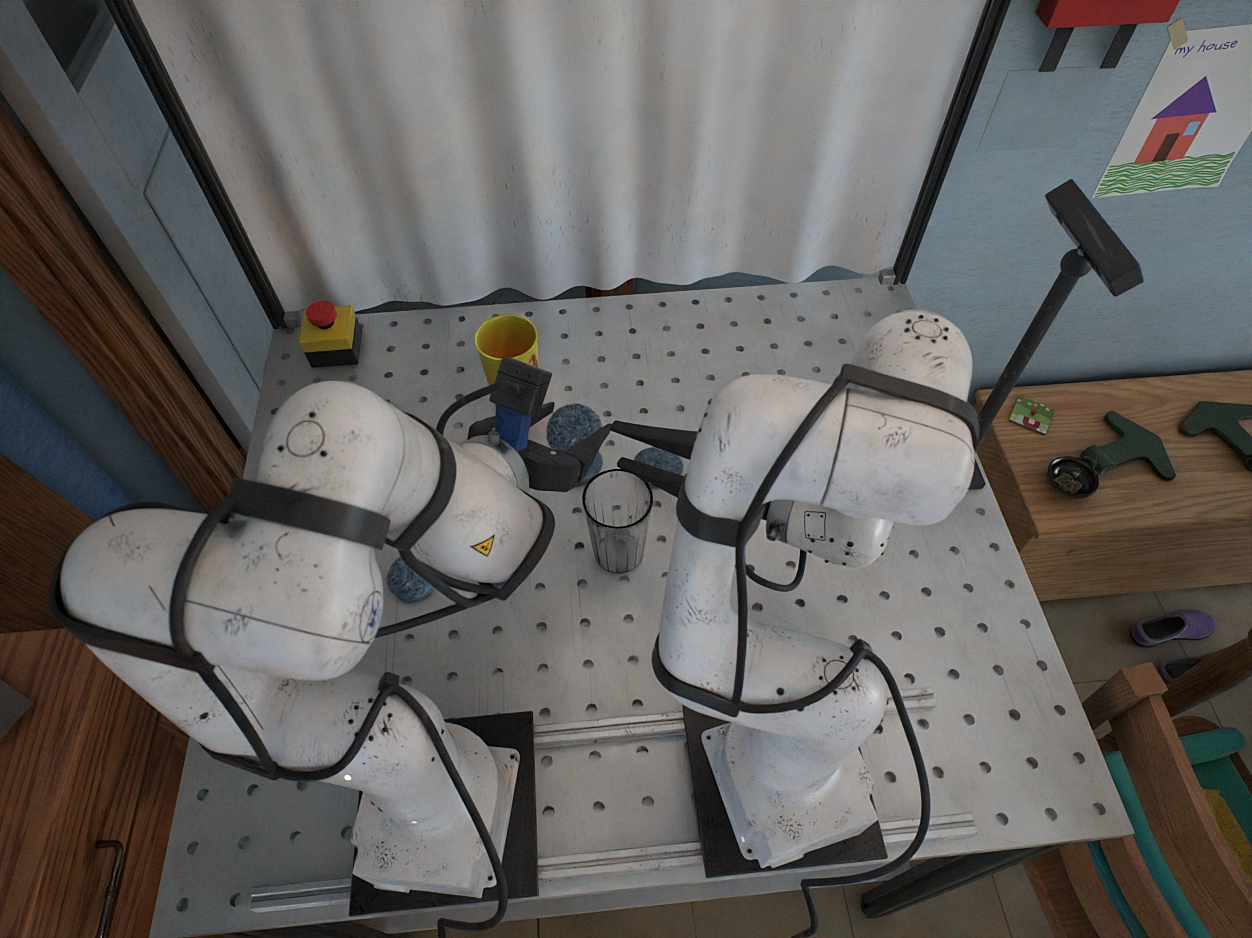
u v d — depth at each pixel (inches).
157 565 16.23
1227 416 65.97
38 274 50.58
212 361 67.16
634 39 37.44
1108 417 65.94
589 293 59.10
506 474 27.03
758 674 23.12
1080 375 69.89
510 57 36.75
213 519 16.06
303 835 32.04
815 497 20.25
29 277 50.70
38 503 55.74
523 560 24.84
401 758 22.33
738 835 30.77
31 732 36.50
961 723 34.38
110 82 55.06
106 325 55.69
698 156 42.26
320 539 16.17
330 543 16.24
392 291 48.29
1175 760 32.29
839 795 28.97
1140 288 61.54
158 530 16.74
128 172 56.46
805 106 40.49
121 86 56.41
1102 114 48.66
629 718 33.77
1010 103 47.47
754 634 23.82
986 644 36.36
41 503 56.00
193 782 33.19
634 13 36.45
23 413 59.17
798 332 47.22
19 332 55.12
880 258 49.18
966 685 35.31
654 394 44.65
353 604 16.53
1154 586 73.33
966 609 37.33
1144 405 67.39
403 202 42.74
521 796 31.83
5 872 33.27
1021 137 49.46
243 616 15.90
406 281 47.47
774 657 23.29
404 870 27.68
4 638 39.05
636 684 35.42
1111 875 43.83
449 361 46.10
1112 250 27.87
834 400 19.77
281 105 37.78
